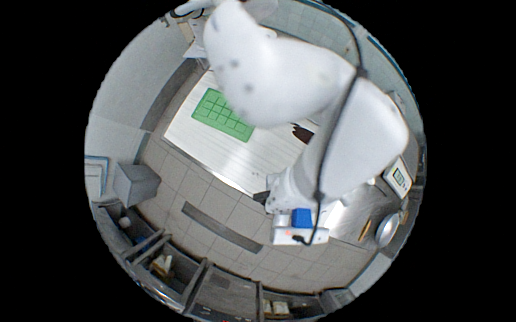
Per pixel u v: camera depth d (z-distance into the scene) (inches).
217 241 49.18
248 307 27.82
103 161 26.87
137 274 15.73
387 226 15.83
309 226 7.19
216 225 49.45
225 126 15.74
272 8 3.97
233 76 3.06
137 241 35.38
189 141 15.69
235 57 2.70
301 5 24.69
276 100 2.92
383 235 15.60
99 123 19.30
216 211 49.64
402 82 23.07
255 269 48.61
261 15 4.49
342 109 2.69
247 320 19.26
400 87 27.85
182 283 41.17
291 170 7.28
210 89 15.92
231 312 22.50
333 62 3.34
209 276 37.78
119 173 30.54
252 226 49.41
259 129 15.71
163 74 36.95
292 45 2.61
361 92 2.53
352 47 34.51
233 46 2.57
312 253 48.78
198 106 15.85
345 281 47.42
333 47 42.61
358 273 47.21
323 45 45.28
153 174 46.83
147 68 27.94
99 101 13.90
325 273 48.14
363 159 3.12
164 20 14.53
